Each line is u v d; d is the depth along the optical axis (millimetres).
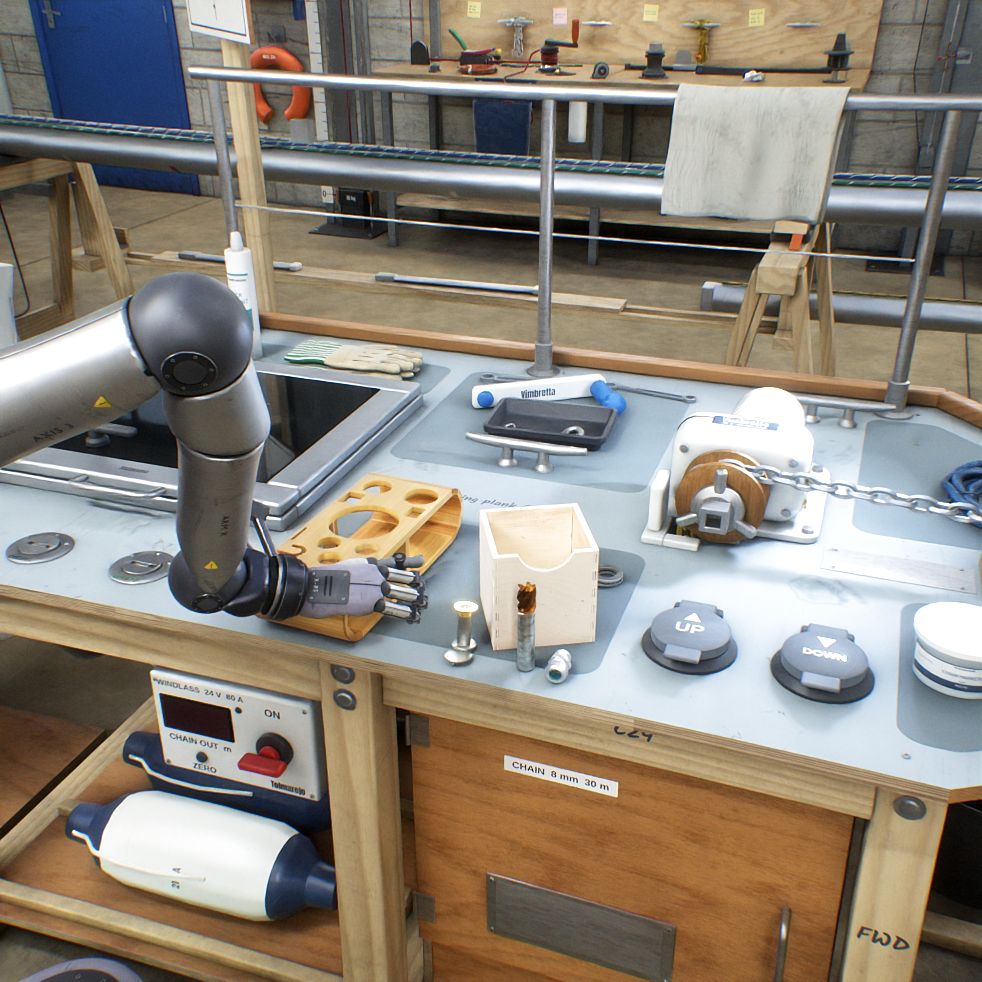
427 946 1651
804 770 1198
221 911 1772
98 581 1431
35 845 1947
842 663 1217
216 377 793
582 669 1256
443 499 1460
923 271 1802
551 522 1352
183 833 1768
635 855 1404
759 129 1774
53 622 1474
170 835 1771
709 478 1455
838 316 3366
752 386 2040
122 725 2255
